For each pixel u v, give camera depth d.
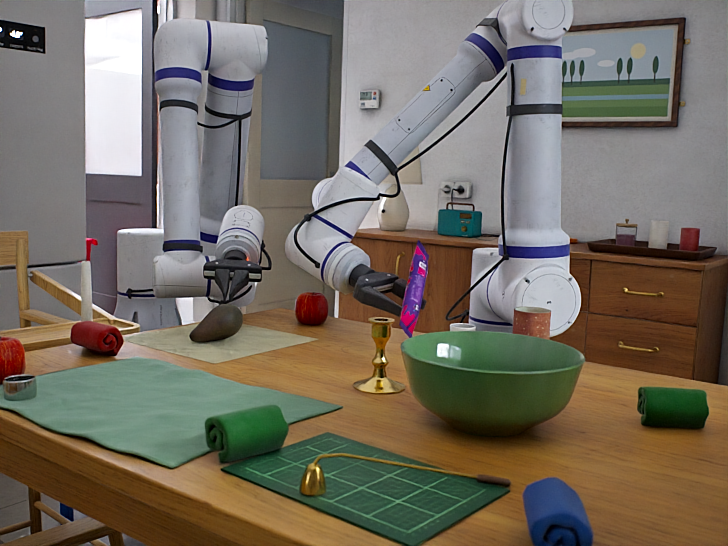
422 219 3.832
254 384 1.248
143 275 2.114
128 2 4.669
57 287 1.843
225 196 2.096
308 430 1.038
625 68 3.171
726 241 3.011
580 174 3.337
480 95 3.586
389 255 3.442
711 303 2.828
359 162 1.768
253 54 1.919
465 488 0.855
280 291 5.036
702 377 2.842
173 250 1.829
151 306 2.131
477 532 0.757
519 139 1.687
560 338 2.998
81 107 3.141
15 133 2.930
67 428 0.998
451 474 0.855
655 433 1.071
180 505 0.828
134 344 1.494
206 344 1.511
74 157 3.141
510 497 0.842
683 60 3.046
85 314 1.443
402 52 3.816
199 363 1.368
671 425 1.091
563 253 1.707
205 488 0.838
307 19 4.931
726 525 0.786
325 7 5.316
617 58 3.187
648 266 2.775
